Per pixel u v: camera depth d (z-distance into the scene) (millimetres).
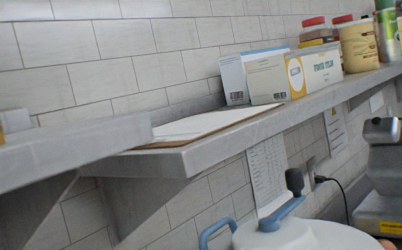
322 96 791
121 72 790
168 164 494
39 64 661
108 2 780
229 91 964
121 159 555
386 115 2111
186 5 955
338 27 1200
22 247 557
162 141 570
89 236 707
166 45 893
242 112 729
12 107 622
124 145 409
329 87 910
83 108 718
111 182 723
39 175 339
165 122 850
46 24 677
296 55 818
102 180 732
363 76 1020
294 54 811
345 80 1012
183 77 927
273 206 1175
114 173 575
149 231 813
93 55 743
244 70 924
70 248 678
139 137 425
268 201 1157
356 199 1627
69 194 684
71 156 363
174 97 899
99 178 728
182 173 481
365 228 1308
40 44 666
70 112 698
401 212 1246
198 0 991
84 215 703
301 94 826
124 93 792
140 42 835
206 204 954
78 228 692
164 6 898
